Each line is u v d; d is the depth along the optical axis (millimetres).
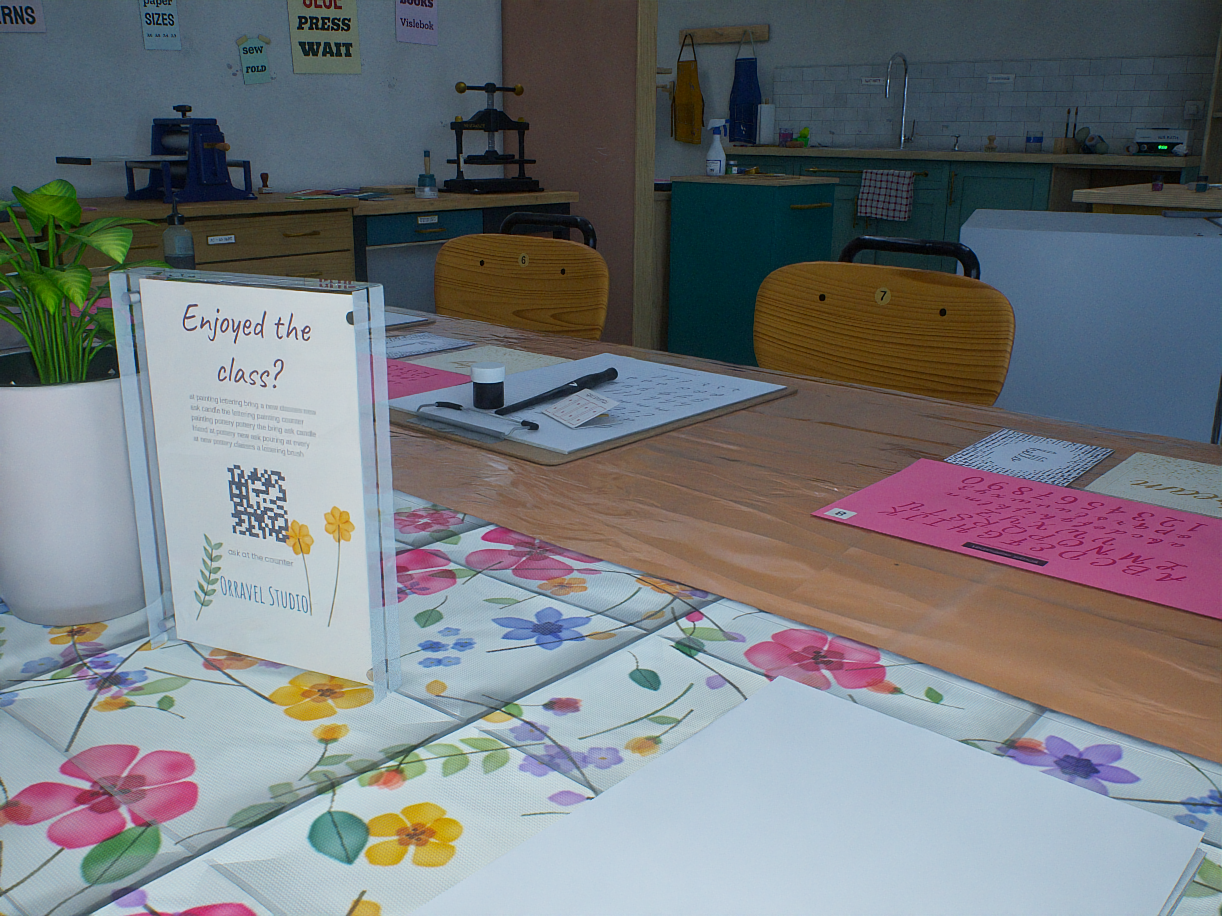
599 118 4469
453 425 915
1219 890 365
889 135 6303
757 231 4294
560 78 4558
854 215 5896
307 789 418
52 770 427
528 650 531
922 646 541
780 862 368
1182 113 5315
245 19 3836
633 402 995
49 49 3374
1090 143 5202
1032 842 379
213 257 3278
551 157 4678
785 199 4255
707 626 557
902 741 439
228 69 3824
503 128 4337
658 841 379
